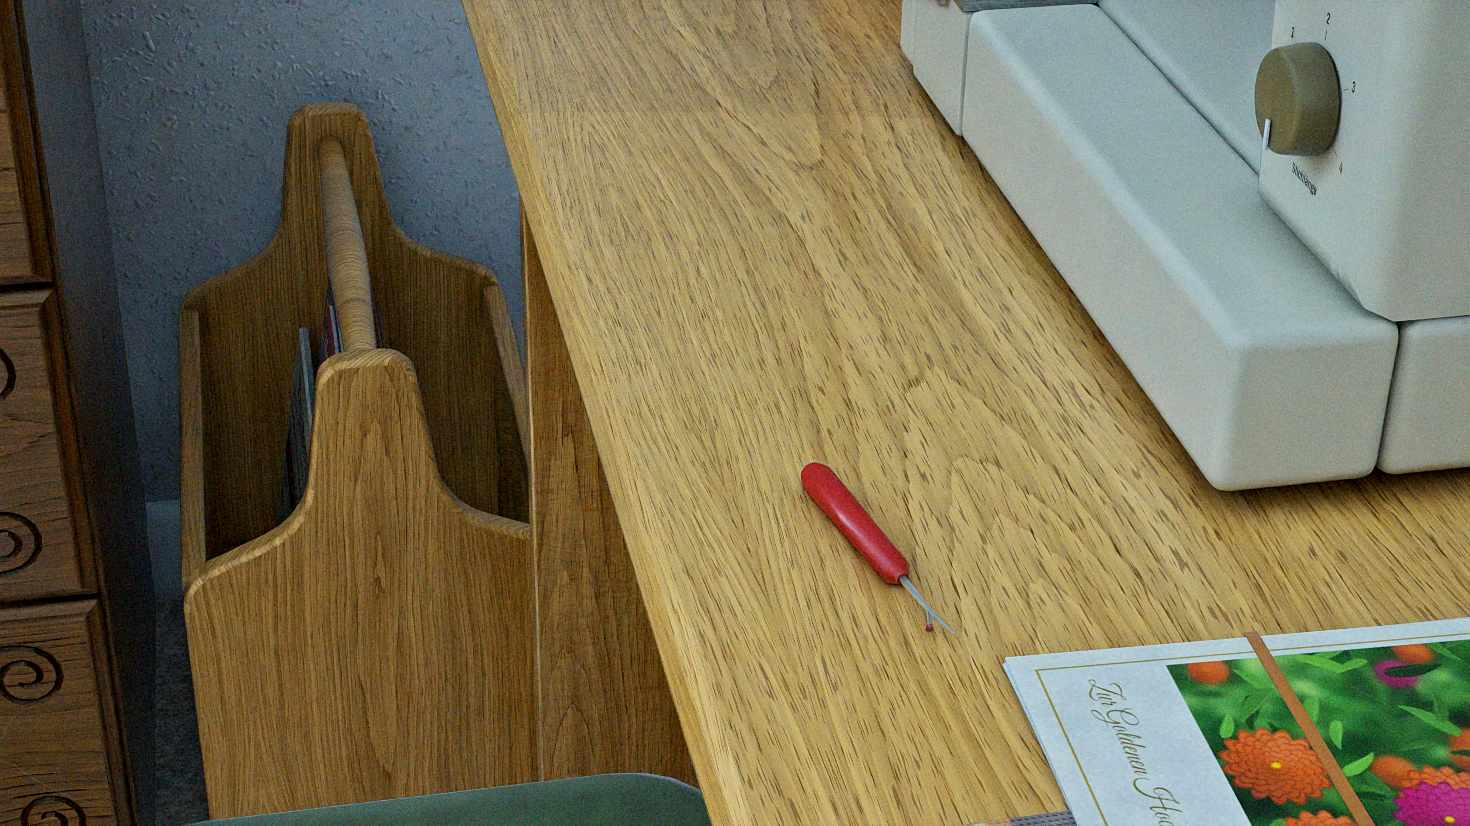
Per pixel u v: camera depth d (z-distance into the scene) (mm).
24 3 1304
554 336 1273
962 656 664
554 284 871
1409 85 670
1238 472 721
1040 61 880
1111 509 731
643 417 775
